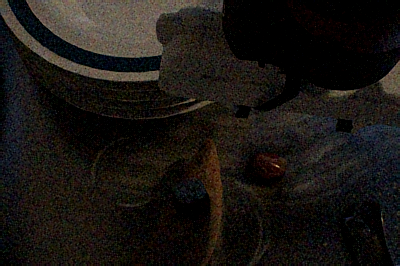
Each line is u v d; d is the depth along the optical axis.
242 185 0.704
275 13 0.390
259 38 0.405
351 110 0.512
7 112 0.748
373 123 0.550
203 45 0.462
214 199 0.659
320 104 0.509
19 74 0.767
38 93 0.756
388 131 0.724
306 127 0.729
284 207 0.693
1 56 0.778
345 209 0.661
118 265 0.673
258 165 0.692
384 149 0.716
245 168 0.712
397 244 0.673
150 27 0.701
